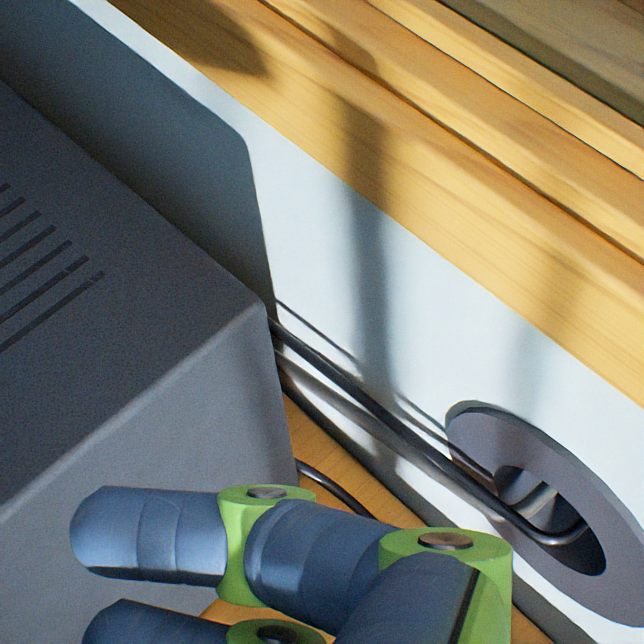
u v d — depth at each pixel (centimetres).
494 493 46.4
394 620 9.7
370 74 33.1
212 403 40.9
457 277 37.5
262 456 47.3
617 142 28.4
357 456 59.9
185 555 15.0
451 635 9.6
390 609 9.9
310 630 15.2
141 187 59.5
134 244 41.2
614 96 29.8
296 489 15.8
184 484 43.3
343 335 49.7
